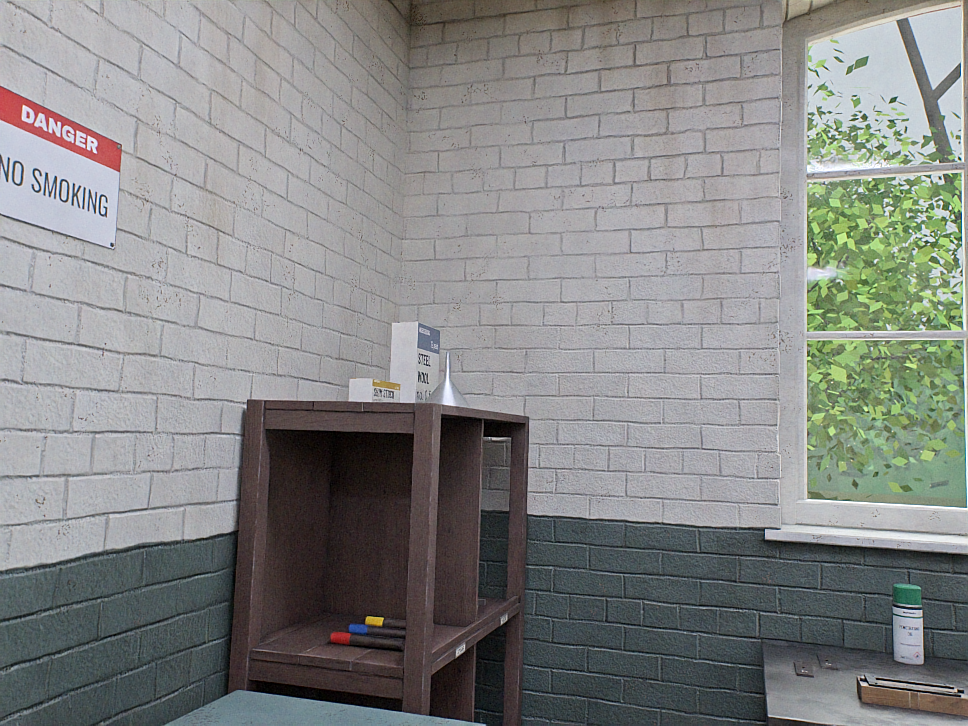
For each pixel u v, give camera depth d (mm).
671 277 2532
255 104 1983
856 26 2657
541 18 2741
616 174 2615
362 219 2530
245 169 1944
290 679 1822
